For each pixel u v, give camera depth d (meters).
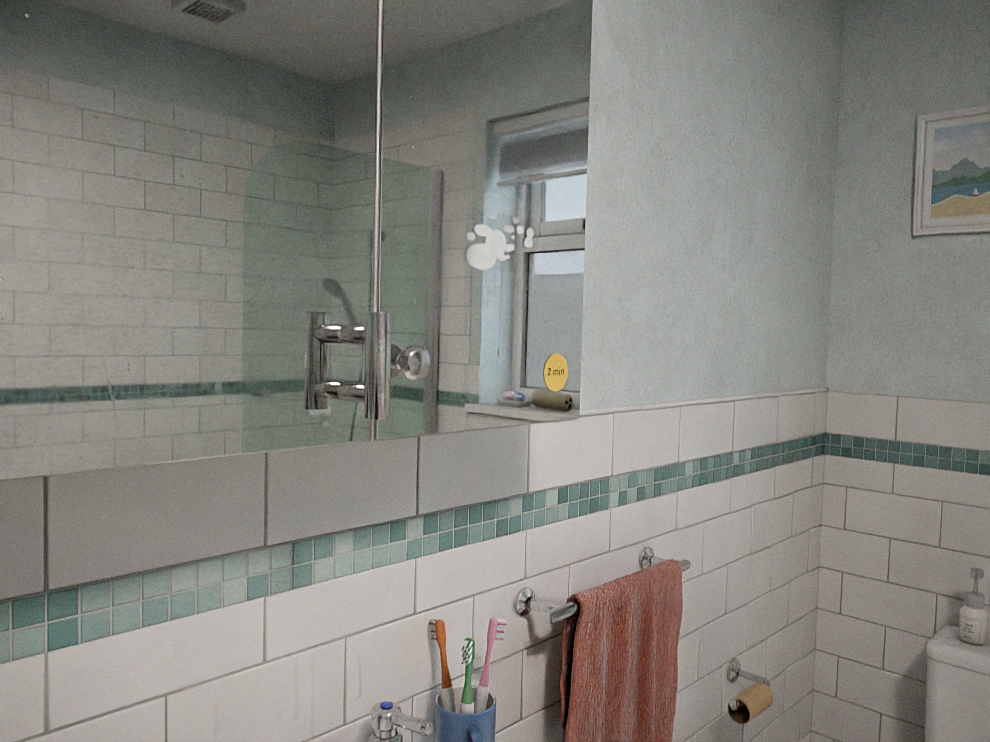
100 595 0.679
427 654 0.965
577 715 1.063
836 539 1.853
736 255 1.508
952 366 1.681
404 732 0.945
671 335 1.352
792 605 1.780
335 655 0.864
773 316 1.642
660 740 1.232
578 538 1.177
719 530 1.503
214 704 0.762
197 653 0.747
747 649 1.623
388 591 0.914
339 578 0.863
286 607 0.815
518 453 1.067
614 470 1.235
